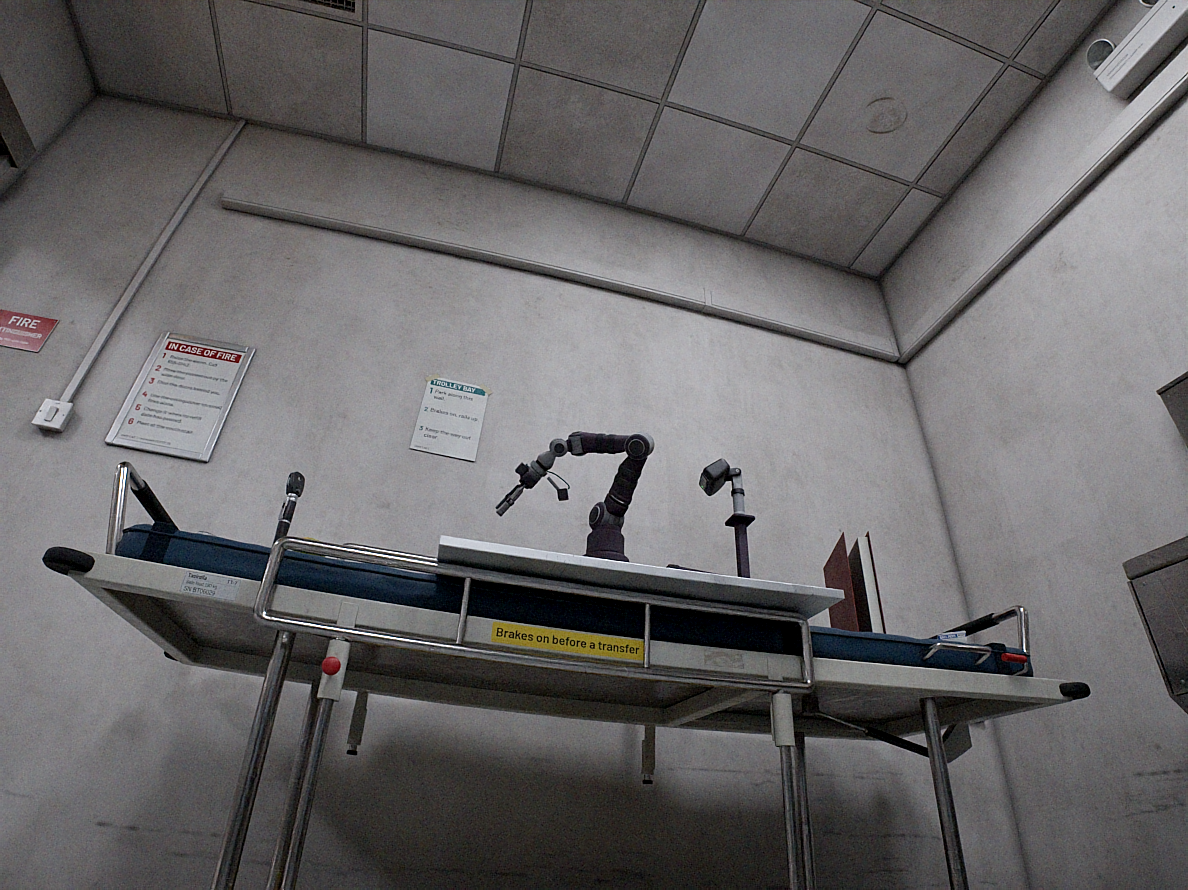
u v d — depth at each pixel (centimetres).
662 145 263.6
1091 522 182.4
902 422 266.6
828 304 295.3
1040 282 216.2
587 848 154.4
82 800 131.2
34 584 150.9
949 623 218.8
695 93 242.7
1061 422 199.2
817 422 252.7
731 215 291.7
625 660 105.5
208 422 186.2
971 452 237.0
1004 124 240.4
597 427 223.3
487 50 232.4
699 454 228.7
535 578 106.2
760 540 216.5
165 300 204.7
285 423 193.6
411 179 266.4
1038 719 186.3
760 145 259.9
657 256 279.9
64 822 128.1
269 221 234.4
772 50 225.7
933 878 170.5
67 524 160.6
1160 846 144.5
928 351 271.6
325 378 205.5
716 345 260.0
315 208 237.2
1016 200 232.6
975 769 191.7
